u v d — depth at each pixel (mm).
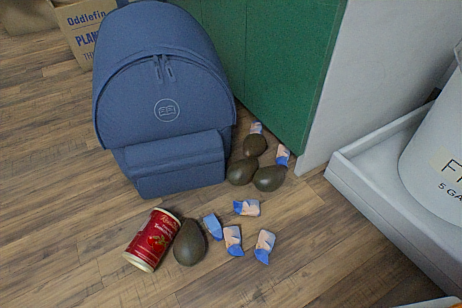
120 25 502
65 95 998
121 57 489
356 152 662
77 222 635
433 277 507
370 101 617
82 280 545
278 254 563
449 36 599
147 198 664
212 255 568
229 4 618
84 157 778
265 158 743
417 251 516
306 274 533
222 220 622
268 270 542
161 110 533
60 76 1093
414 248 520
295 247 571
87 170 744
